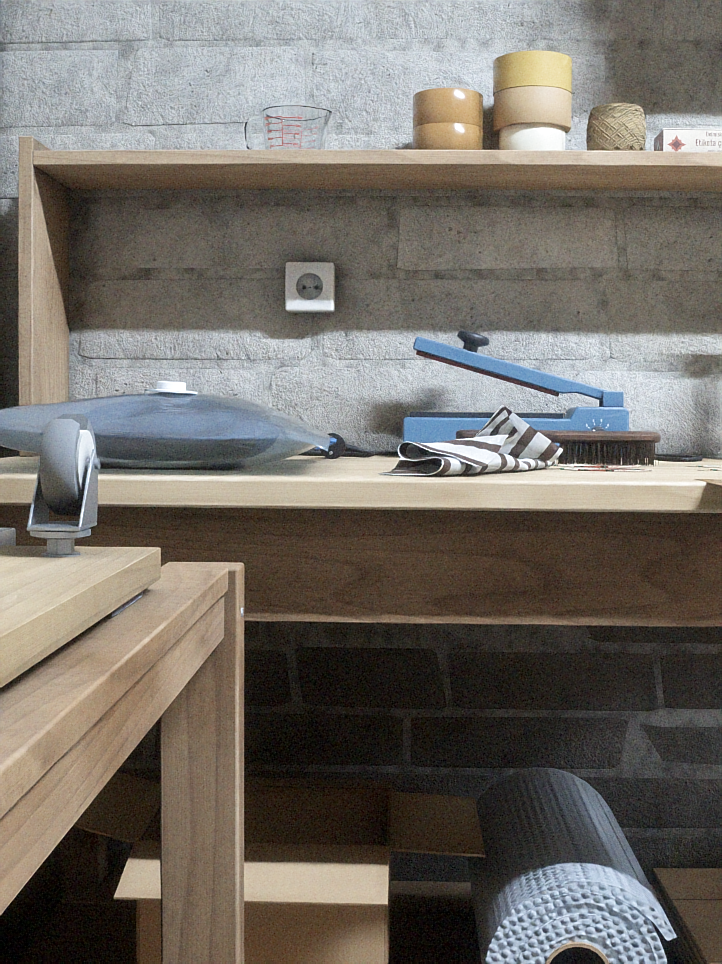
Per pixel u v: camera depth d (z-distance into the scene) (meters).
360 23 1.903
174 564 1.129
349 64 1.906
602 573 1.290
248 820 1.730
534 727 1.950
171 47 1.914
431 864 1.967
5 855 0.495
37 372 1.775
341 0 1.901
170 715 1.114
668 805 1.950
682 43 1.889
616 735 1.947
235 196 1.924
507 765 1.955
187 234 1.928
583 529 1.288
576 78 1.896
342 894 1.389
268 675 1.960
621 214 1.906
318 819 1.727
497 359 1.827
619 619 1.292
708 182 1.824
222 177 1.827
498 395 1.926
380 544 1.296
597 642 1.942
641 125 1.778
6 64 1.923
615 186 1.869
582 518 1.287
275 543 1.299
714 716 1.942
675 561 1.287
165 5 1.911
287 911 1.493
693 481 1.245
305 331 1.929
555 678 1.945
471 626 1.947
